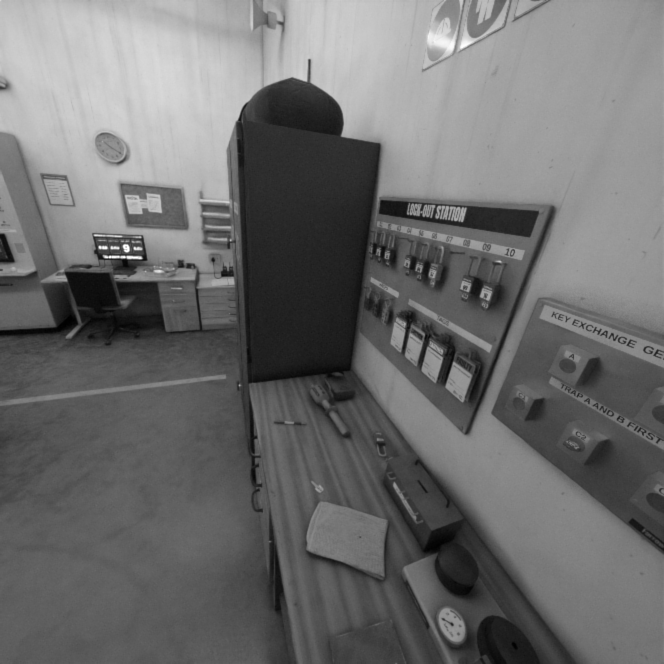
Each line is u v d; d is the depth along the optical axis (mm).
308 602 680
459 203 815
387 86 1121
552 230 607
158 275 3469
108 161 3336
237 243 1399
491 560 796
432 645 631
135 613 1295
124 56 3028
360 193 1251
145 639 1224
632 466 486
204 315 3801
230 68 3351
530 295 661
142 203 3597
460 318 844
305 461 1041
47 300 3347
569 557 624
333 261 1343
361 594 702
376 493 950
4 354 3017
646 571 506
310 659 597
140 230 3724
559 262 599
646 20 456
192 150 3555
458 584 663
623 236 501
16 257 3082
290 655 1121
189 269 3942
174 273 3631
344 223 1283
